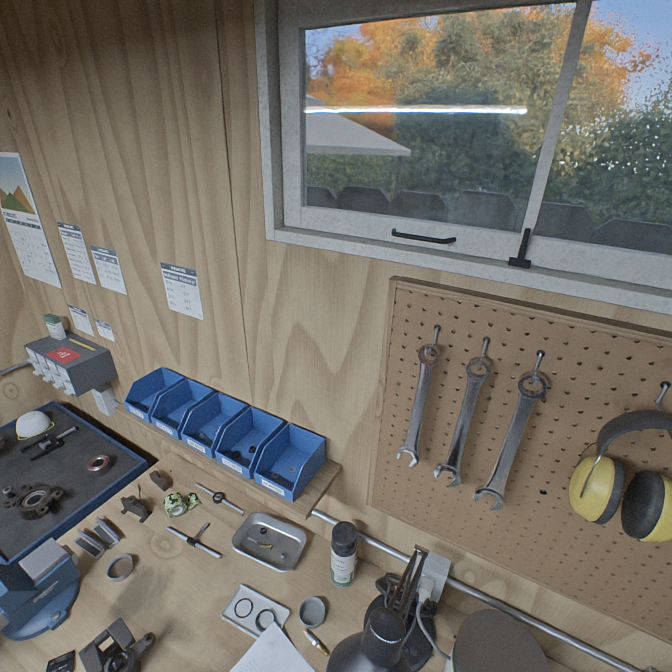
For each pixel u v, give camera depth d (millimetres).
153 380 1030
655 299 426
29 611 765
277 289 719
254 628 808
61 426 1441
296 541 1006
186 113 651
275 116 588
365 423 753
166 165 729
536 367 503
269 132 587
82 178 889
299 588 894
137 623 805
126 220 869
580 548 595
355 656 465
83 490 1178
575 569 618
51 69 782
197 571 919
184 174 715
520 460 586
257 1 508
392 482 752
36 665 722
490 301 502
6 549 986
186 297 872
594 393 483
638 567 556
